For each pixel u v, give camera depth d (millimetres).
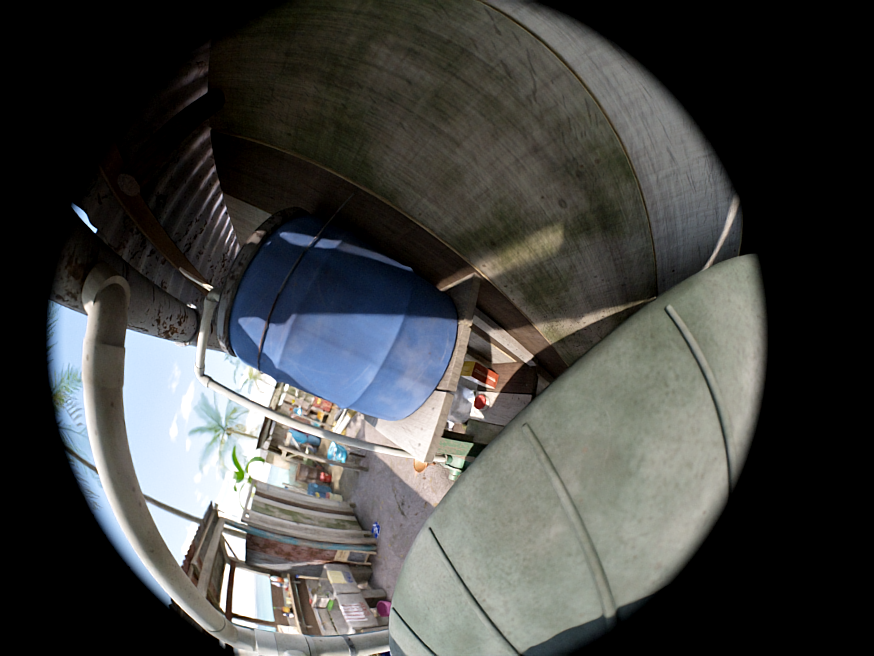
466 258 485
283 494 2362
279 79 101
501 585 106
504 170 239
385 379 375
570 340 609
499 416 893
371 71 117
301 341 308
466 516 245
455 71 103
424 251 504
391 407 419
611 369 179
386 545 1897
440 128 204
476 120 174
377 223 455
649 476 66
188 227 324
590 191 187
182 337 377
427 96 154
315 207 440
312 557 1566
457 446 531
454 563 188
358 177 335
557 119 115
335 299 315
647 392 116
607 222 212
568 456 175
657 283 220
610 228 217
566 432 198
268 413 428
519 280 471
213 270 592
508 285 507
